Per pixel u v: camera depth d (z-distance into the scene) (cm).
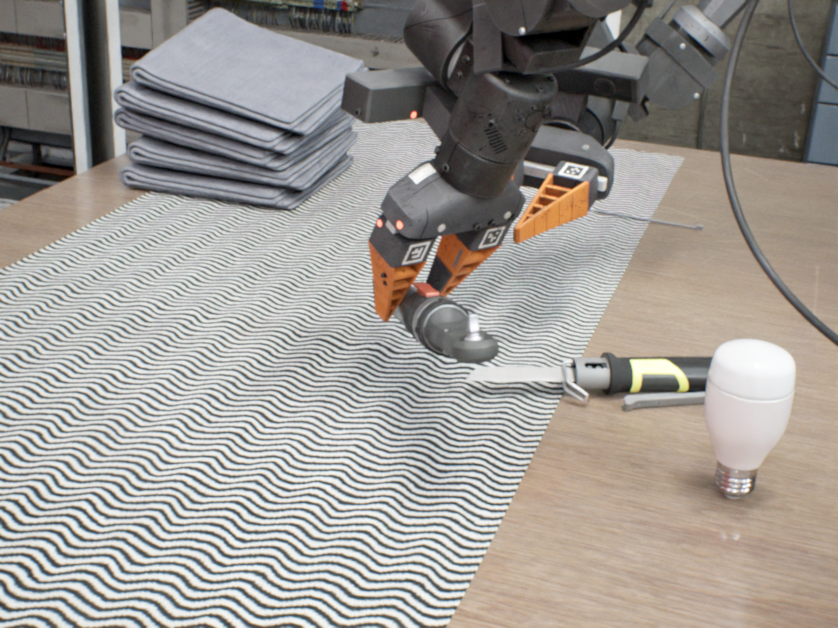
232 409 85.9
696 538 73.7
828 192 142.9
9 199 281.7
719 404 74.2
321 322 100.7
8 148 320.1
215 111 125.4
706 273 116.0
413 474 78.9
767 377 72.4
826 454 84.2
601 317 104.8
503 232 85.6
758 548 73.1
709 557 71.9
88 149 259.4
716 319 105.6
